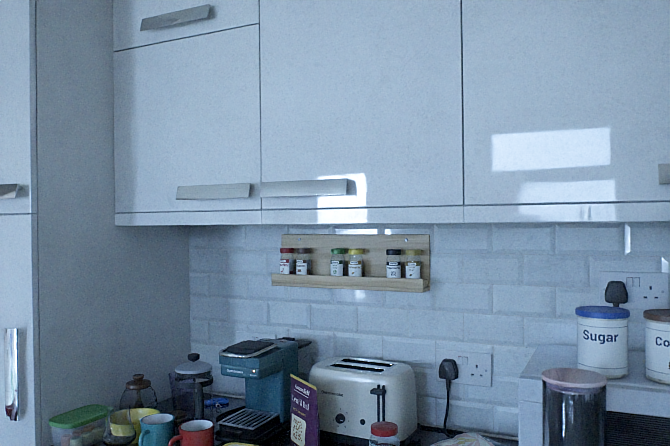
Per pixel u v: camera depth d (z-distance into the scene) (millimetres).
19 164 1421
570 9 1098
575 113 1096
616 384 1041
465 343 1512
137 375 1600
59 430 1467
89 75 1561
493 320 1476
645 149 1044
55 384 1459
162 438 1335
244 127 1435
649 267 1318
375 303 1621
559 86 1109
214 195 1441
